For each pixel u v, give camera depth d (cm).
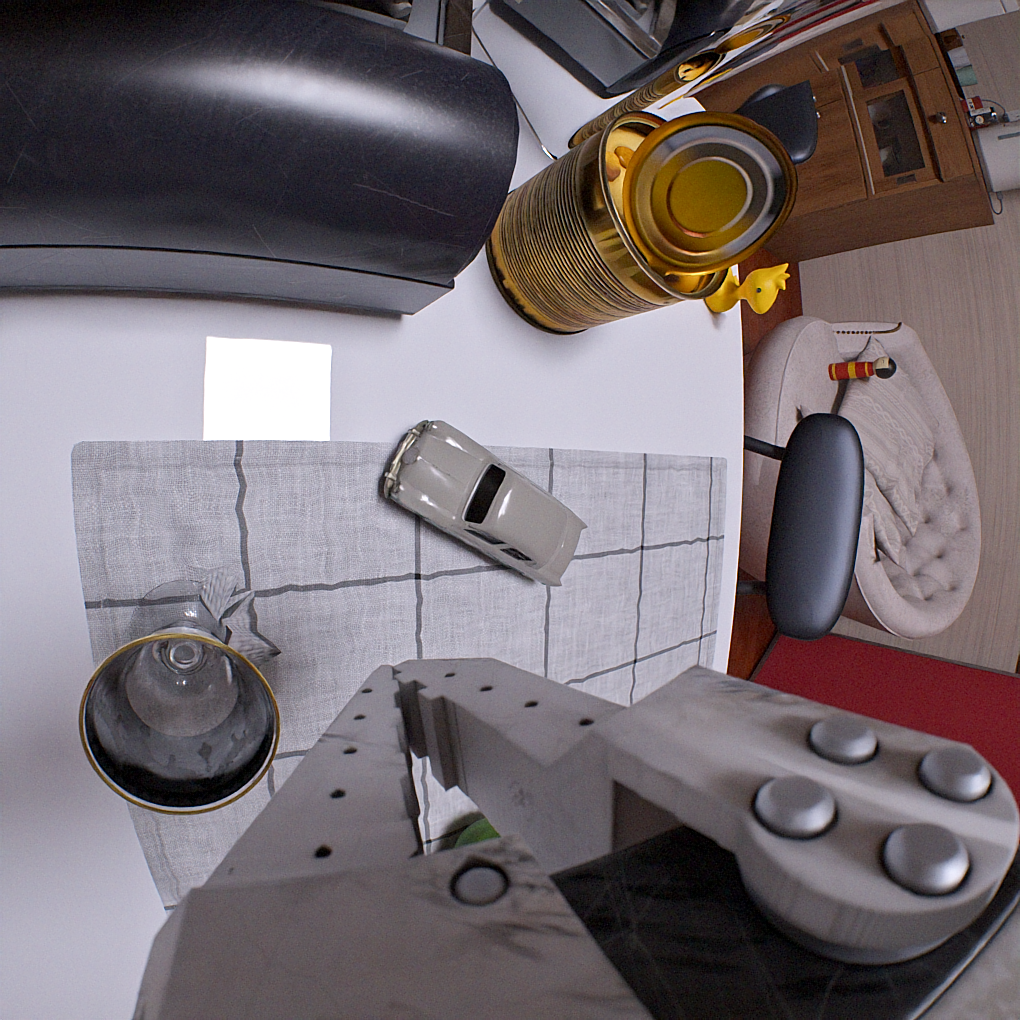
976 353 117.6
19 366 11.6
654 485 27.3
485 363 20.9
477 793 7.2
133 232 9.3
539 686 7.3
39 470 12.3
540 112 19.9
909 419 104.9
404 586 19.6
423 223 11.9
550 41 16.7
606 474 25.2
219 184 9.0
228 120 8.0
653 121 15.6
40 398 12.1
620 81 16.3
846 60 16.5
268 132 8.6
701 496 30.0
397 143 10.0
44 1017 10.5
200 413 15.1
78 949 12.2
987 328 112.9
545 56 17.4
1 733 11.5
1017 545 110.1
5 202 6.8
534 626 23.4
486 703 7.0
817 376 105.3
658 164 13.2
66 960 11.8
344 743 6.3
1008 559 112.7
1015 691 101.8
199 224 9.8
